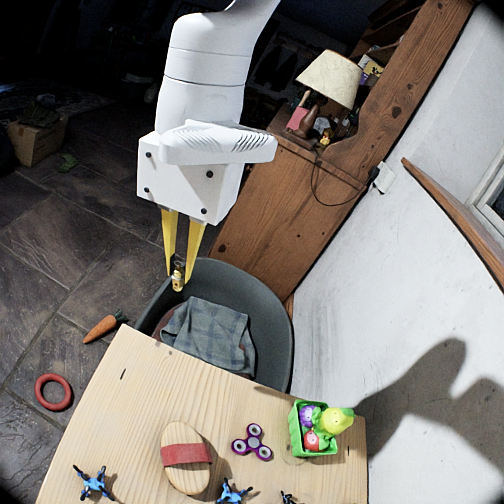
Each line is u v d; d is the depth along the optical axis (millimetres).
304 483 450
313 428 505
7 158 1397
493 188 936
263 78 5268
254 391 574
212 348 1281
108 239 1591
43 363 929
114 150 2350
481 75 777
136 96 3637
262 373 1308
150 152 268
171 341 1217
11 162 1477
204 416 487
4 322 932
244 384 577
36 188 1575
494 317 438
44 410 800
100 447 358
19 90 2491
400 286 797
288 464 473
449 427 414
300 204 1382
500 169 913
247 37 195
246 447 461
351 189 1309
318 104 1200
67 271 1301
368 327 859
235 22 181
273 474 446
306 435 493
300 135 1267
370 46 2108
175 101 219
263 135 232
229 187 286
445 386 481
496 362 388
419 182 908
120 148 2420
